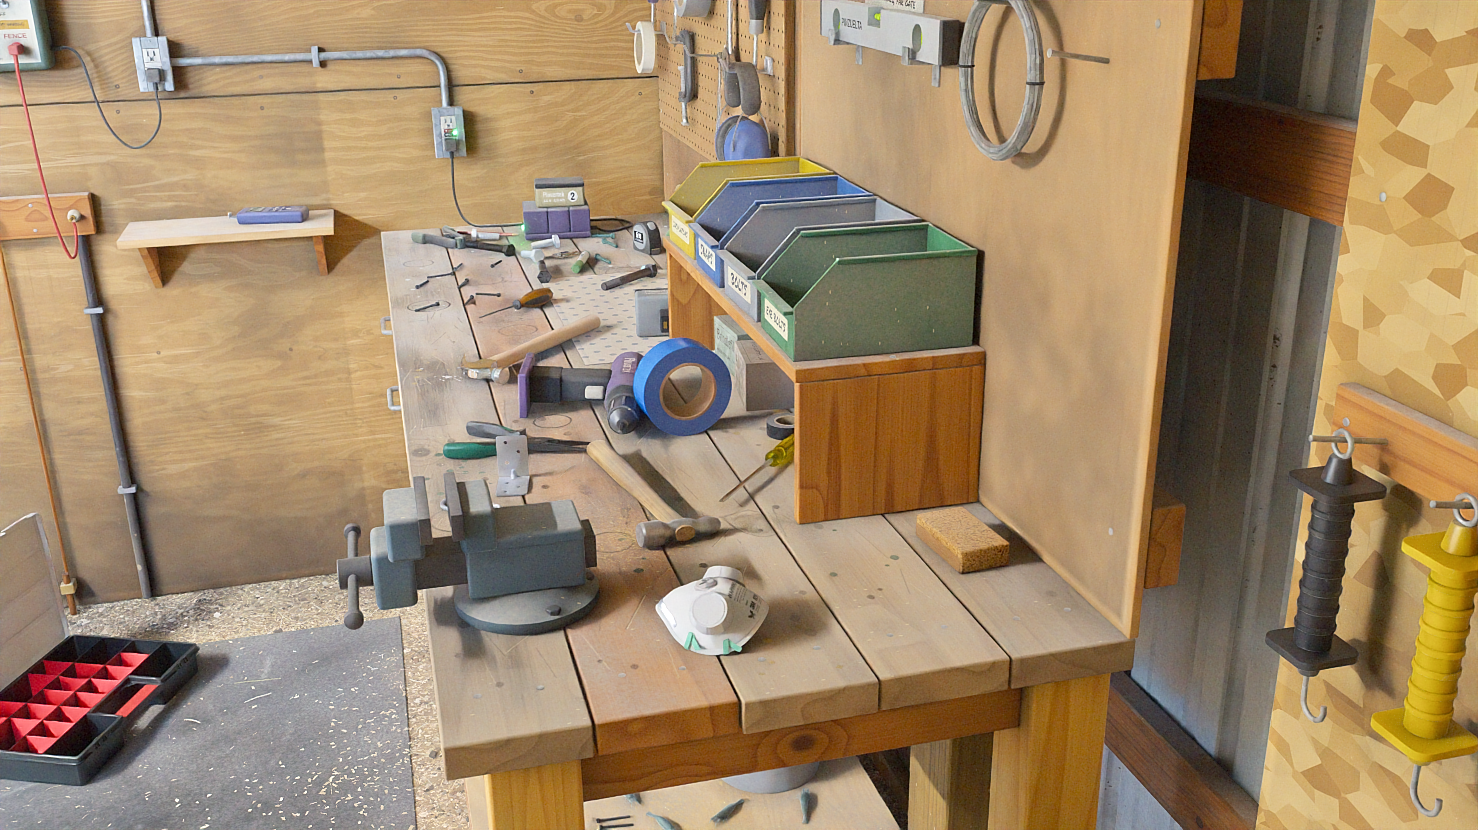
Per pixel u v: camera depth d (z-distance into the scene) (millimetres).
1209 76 1193
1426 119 1100
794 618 1438
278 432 3362
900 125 1827
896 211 1840
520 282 2752
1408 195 1128
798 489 1637
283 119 3121
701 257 2017
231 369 3281
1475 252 1066
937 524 1582
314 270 3253
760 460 1849
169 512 3355
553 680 1330
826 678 1326
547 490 1764
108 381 3191
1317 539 1168
